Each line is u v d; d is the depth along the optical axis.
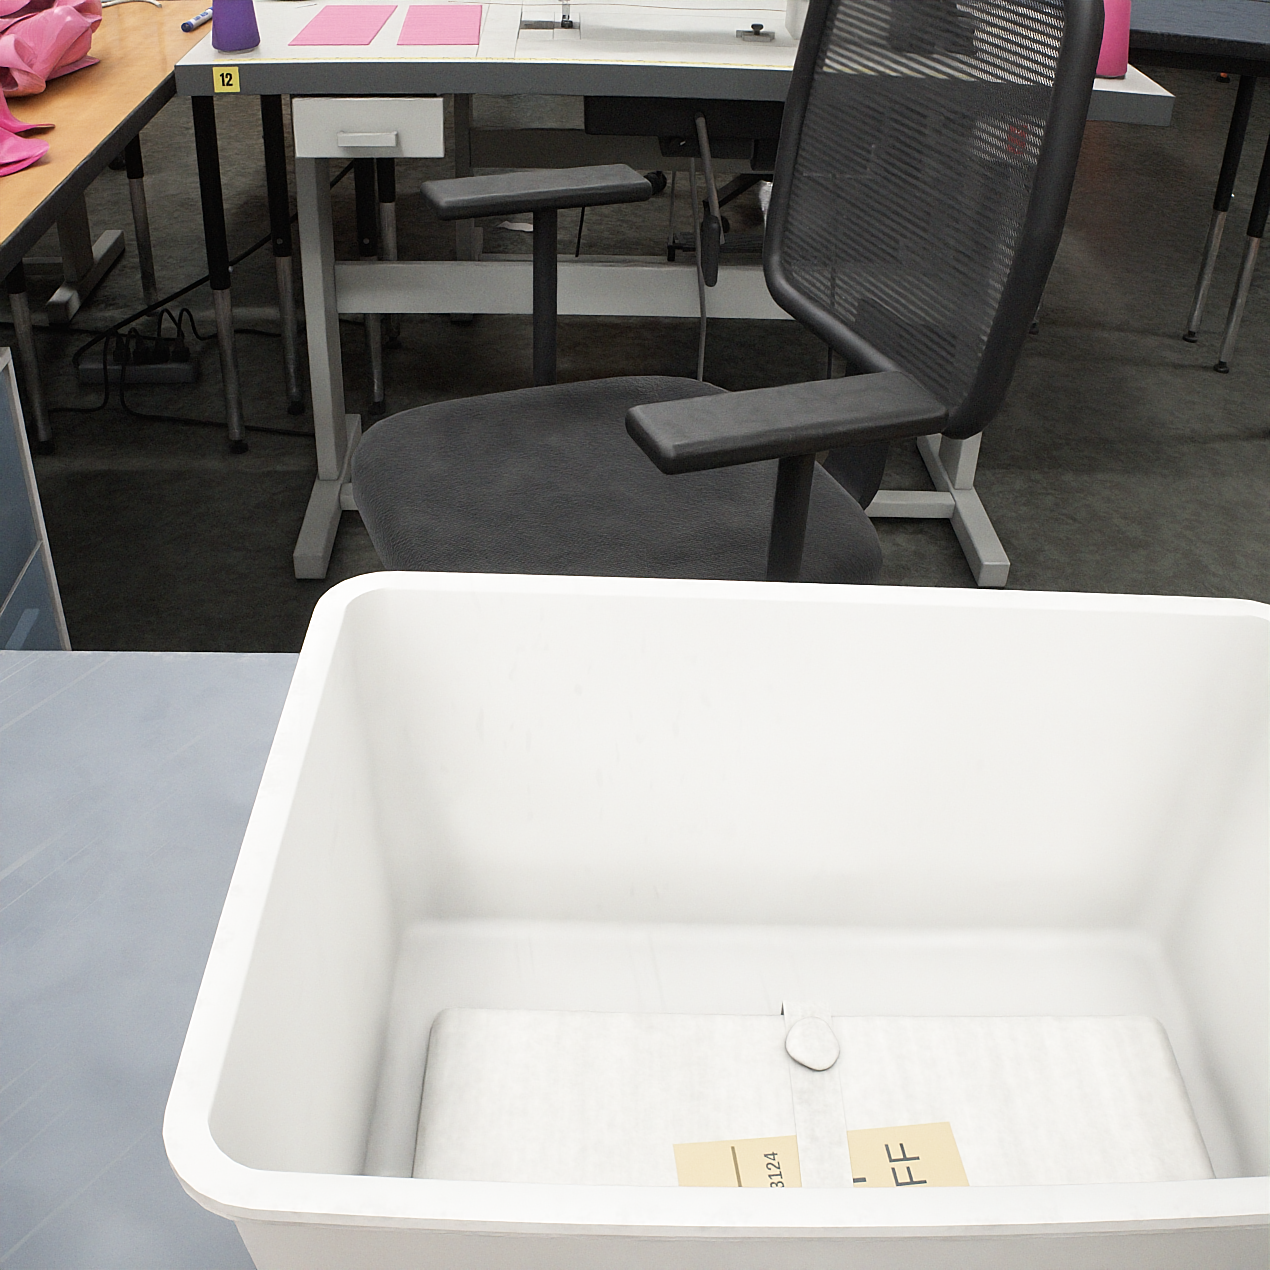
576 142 2.796
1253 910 0.469
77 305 2.901
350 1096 0.435
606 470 1.427
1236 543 2.278
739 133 1.817
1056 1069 0.470
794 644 0.477
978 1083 0.465
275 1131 0.348
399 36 1.730
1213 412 2.689
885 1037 0.481
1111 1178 0.434
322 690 0.422
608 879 0.530
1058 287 3.200
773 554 1.144
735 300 2.191
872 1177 0.435
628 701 0.489
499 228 3.374
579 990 0.519
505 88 1.647
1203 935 0.504
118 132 1.459
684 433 1.025
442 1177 0.431
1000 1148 0.444
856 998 0.519
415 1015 0.507
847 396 1.085
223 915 0.346
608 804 0.512
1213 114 4.737
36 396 2.336
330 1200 0.282
